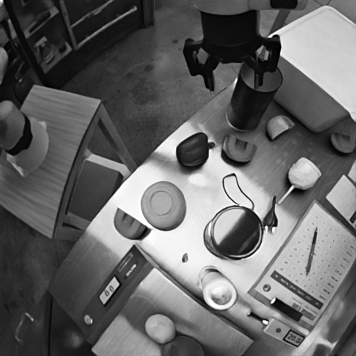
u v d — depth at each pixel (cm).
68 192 52.2
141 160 137.7
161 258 53.5
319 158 75.0
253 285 58.2
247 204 64.2
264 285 58.9
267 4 21.4
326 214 69.8
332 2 75.7
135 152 137.6
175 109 153.6
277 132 68.5
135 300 41.2
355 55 66.9
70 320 46.6
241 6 20.7
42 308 40.5
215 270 49.6
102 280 46.3
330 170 75.0
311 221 67.8
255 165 67.9
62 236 50.2
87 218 96.6
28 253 91.0
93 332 35.9
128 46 154.6
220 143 66.5
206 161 64.0
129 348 36.7
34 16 58.6
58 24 83.0
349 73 62.9
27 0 41.8
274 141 71.8
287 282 60.9
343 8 75.2
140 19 154.5
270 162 69.5
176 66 162.7
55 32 85.4
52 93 52.7
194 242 57.3
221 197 62.6
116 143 82.0
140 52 156.5
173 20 174.5
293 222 66.7
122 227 48.5
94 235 48.9
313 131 75.7
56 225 46.4
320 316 60.7
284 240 64.5
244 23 23.9
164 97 153.4
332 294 63.5
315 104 64.3
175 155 61.7
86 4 92.4
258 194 65.8
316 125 71.9
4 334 51.8
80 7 89.7
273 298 58.0
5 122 27.2
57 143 50.7
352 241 70.1
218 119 68.3
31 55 77.1
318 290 62.7
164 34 167.6
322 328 60.0
